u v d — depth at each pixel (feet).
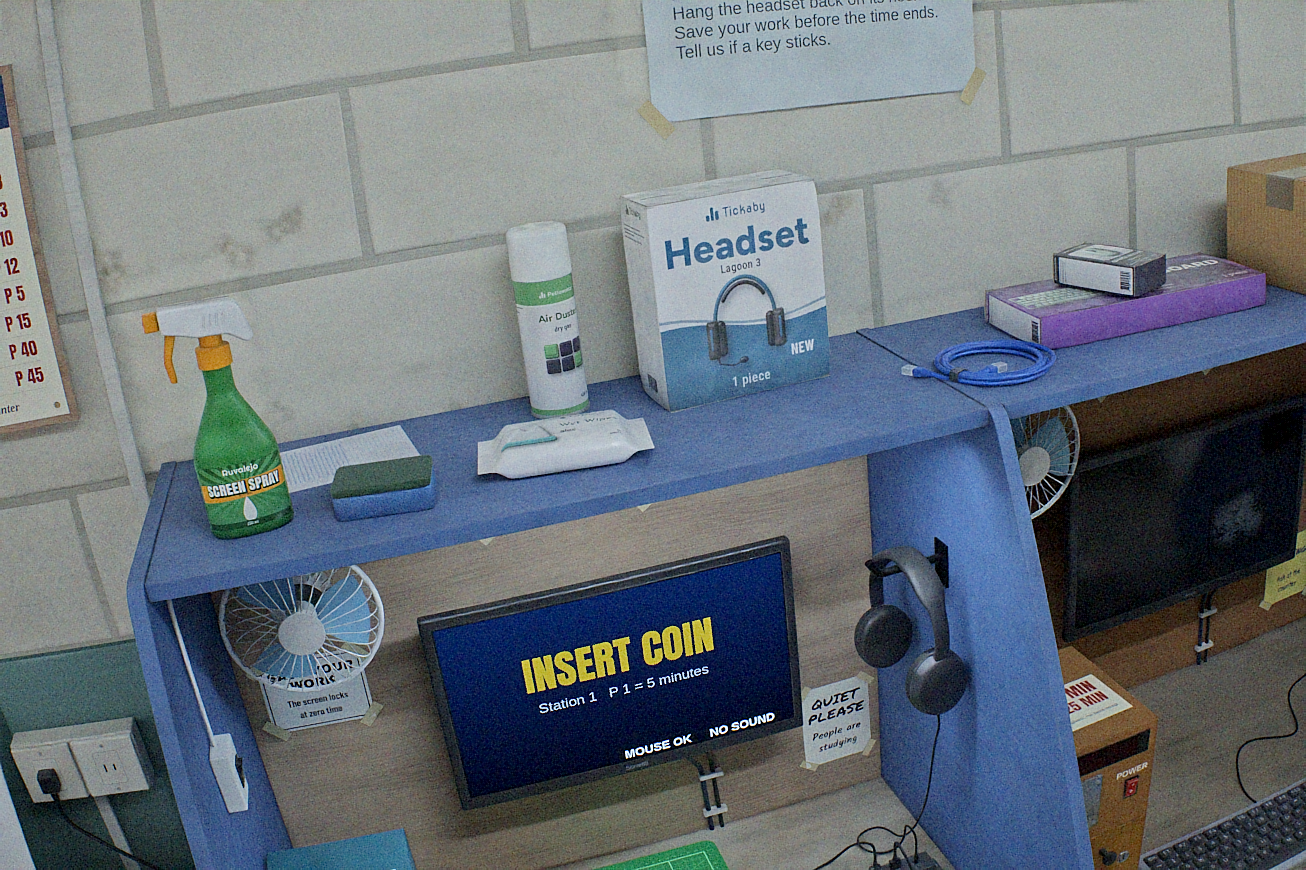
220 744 3.574
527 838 4.979
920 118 4.792
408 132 4.226
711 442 3.894
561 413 4.254
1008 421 3.891
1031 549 3.838
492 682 4.420
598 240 4.530
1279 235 4.732
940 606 4.233
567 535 4.682
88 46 3.815
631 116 4.449
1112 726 4.169
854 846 4.993
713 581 4.586
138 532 4.265
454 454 4.025
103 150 3.916
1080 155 5.052
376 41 4.116
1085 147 5.058
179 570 3.312
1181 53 5.090
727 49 4.475
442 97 4.231
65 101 3.814
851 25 4.590
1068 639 5.213
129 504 4.231
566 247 4.168
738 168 4.618
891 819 5.140
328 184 4.188
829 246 4.811
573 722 4.563
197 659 3.758
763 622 4.698
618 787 5.043
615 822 5.087
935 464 4.367
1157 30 5.024
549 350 4.188
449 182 4.311
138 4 3.835
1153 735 4.190
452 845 4.882
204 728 3.574
